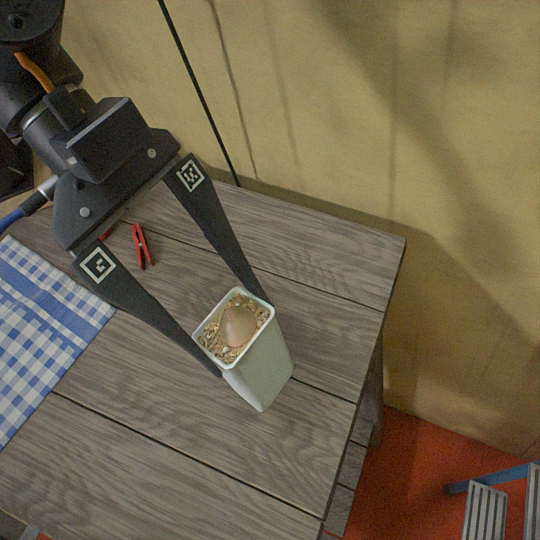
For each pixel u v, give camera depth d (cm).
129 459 46.9
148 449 47.3
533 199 51.6
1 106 25.0
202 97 53.0
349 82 49.1
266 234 61.4
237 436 47.6
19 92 24.9
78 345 53.7
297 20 45.8
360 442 103.3
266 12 46.5
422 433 123.4
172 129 67.8
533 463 73.2
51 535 43.5
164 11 44.3
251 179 69.8
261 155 64.4
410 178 56.6
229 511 43.9
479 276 66.4
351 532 111.8
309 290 56.5
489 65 41.7
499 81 42.5
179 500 44.6
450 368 93.7
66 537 43.4
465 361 88.7
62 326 55.2
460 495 115.0
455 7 39.0
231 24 49.3
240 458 46.5
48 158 27.1
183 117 64.6
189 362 52.2
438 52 42.6
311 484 44.9
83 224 27.4
